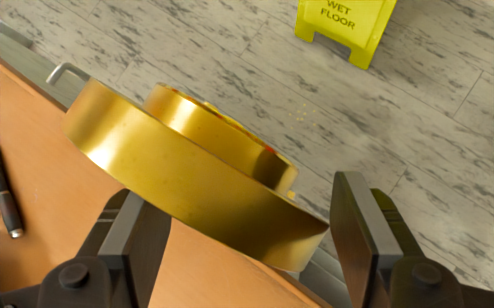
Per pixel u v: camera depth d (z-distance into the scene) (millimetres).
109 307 63
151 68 1347
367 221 86
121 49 1380
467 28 1199
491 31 1186
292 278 295
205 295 283
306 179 1195
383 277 75
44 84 406
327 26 1130
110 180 311
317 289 652
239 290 280
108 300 64
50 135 327
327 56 1255
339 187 104
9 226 305
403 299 64
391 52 1224
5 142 333
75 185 315
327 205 1171
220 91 1291
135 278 80
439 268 71
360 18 1020
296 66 1265
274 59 1282
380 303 75
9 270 311
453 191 1122
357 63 1215
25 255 311
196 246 291
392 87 1204
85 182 314
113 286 73
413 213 1128
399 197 1142
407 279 68
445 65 1190
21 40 1399
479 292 72
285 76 1265
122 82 1355
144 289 87
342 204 101
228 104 1279
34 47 1441
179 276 289
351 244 91
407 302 64
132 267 78
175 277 289
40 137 328
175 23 1364
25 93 339
